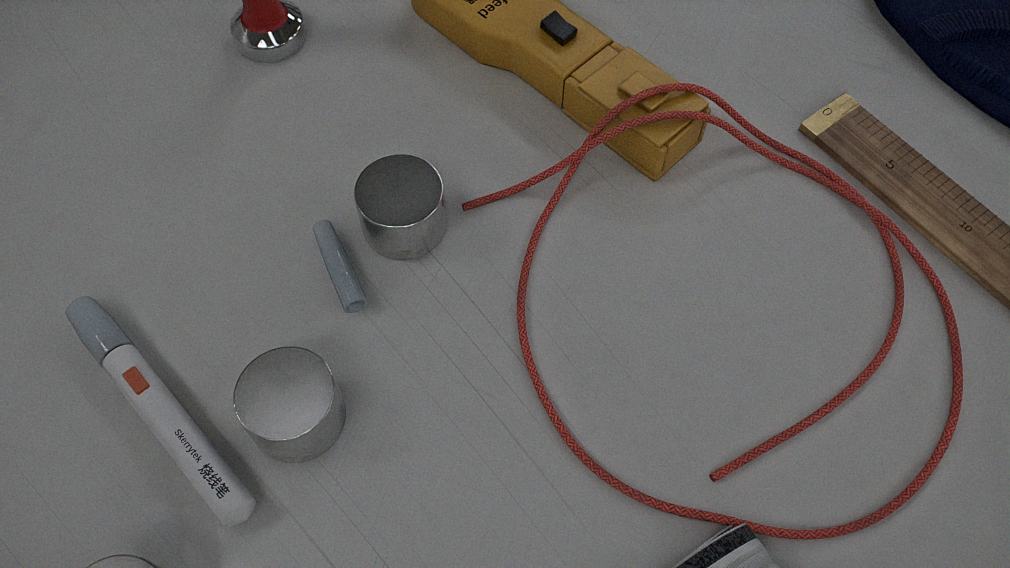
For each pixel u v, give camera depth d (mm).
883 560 386
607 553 387
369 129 502
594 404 421
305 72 522
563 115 506
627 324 441
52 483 403
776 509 397
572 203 477
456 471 405
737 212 474
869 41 533
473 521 394
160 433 399
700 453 409
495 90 515
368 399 423
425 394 424
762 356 433
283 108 509
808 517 395
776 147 490
